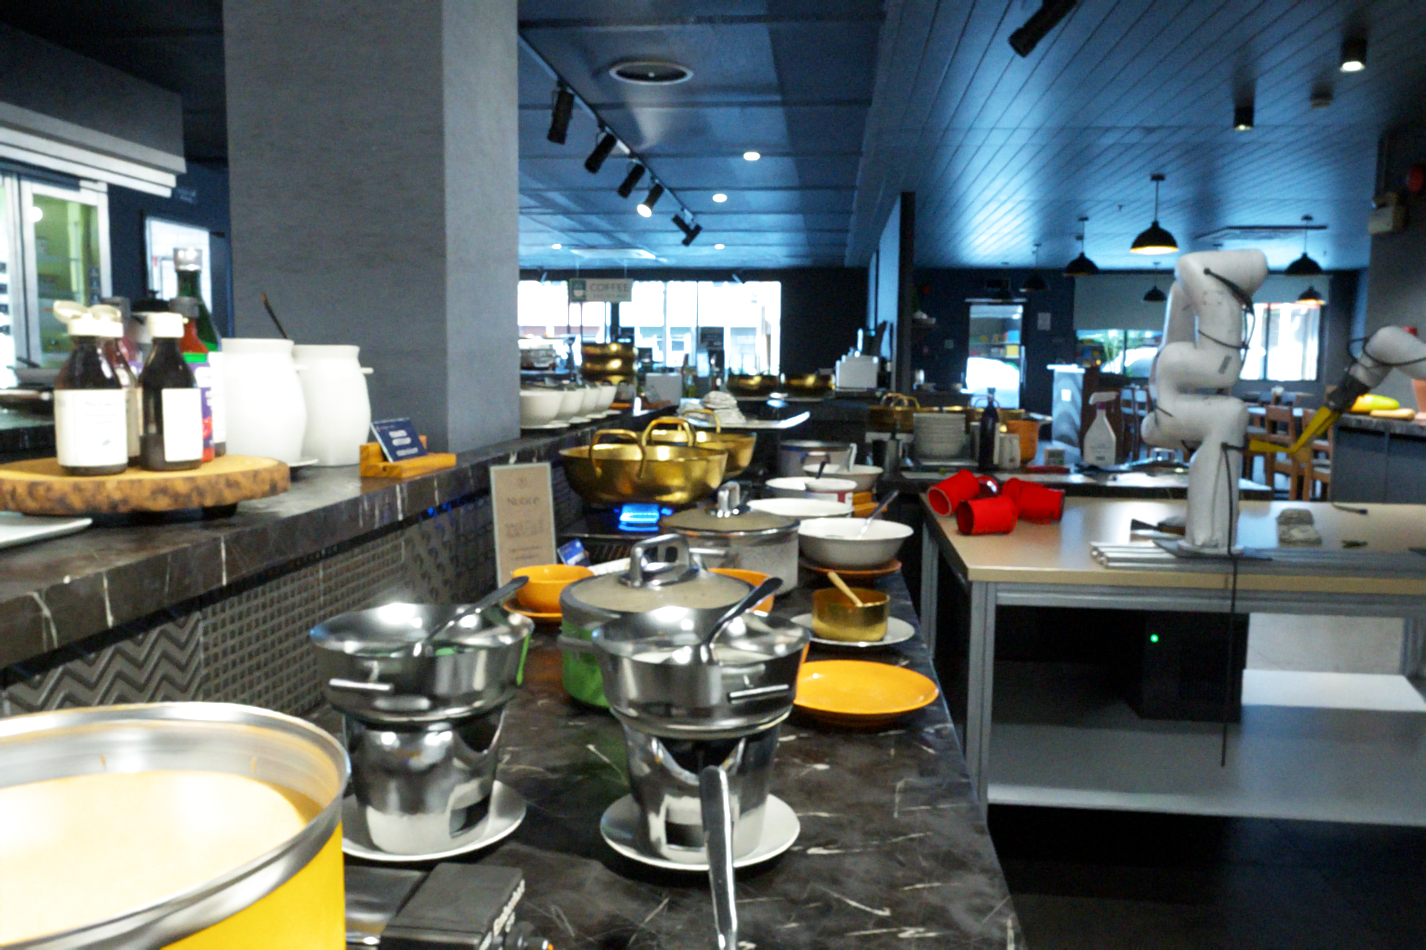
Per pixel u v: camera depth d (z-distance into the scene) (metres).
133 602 0.816
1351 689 3.061
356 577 1.250
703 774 0.645
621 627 0.870
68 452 0.953
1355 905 2.310
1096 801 2.262
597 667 1.127
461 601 1.614
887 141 6.623
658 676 0.748
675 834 0.813
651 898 0.754
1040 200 8.994
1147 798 2.280
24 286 5.087
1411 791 2.333
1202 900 2.324
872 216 10.108
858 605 1.394
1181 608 2.144
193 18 4.509
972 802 0.924
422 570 1.454
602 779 0.966
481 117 1.839
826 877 0.788
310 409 1.489
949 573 3.443
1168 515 2.930
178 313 1.075
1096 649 3.417
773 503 2.204
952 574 3.442
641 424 3.021
